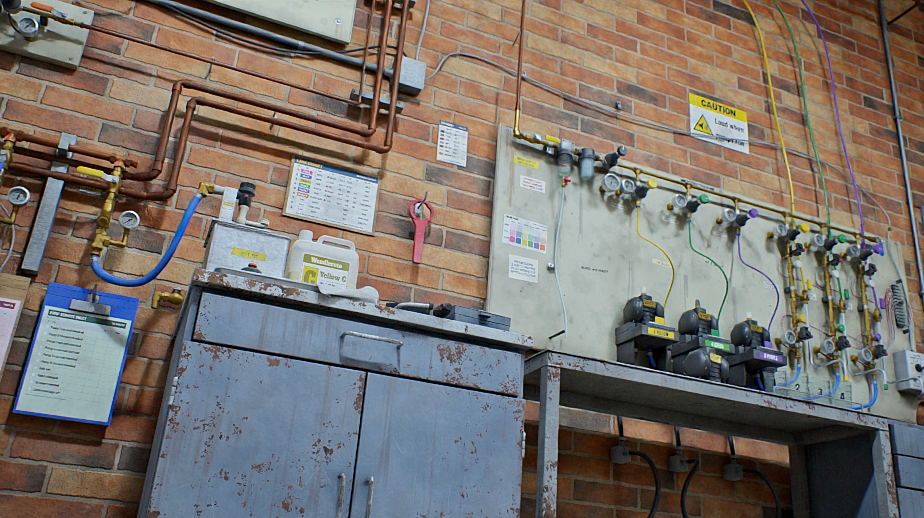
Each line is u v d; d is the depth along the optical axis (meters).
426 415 1.956
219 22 2.675
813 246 3.313
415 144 2.837
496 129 2.996
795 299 3.241
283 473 1.784
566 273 2.852
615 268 2.942
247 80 2.665
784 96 3.691
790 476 2.904
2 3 2.332
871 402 3.146
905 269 3.627
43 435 2.104
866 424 2.587
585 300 2.846
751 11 3.742
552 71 3.195
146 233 2.376
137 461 2.170
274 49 2.722
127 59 2.527
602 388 2.552
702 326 2.885
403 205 2.739
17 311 2.140
